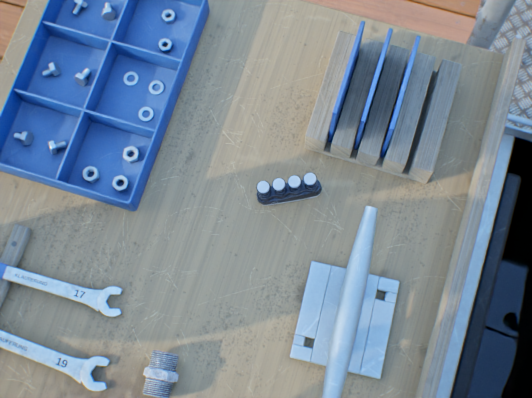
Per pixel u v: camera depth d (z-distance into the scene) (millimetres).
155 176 1024
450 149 1019
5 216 1018
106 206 1016
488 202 1817
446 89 987
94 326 976
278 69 1057
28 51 1029
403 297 971
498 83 1023
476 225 941
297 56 1061
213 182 1019
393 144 971
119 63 1063
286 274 984
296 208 1006
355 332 894
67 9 1087
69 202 1019
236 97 1048
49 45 1074
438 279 976
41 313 983
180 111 1046
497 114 976
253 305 976
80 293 977
